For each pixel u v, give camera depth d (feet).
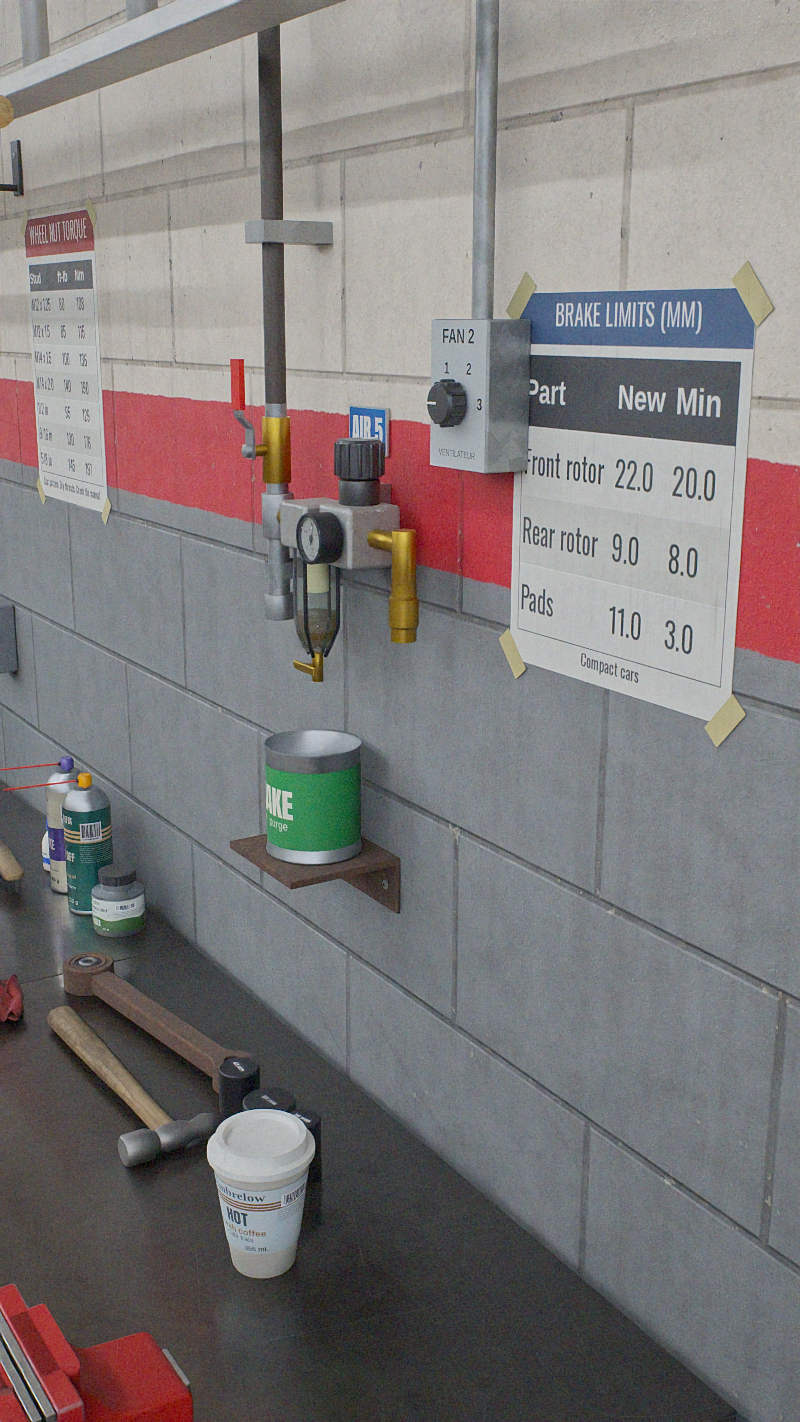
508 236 3.803
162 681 6.269
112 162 5.950
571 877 3.957
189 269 5.471
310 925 5.369
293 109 4.653
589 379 3.601
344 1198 4.456
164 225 5.606
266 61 4.353
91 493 6.675
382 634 4.634
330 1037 5.356
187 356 5.593
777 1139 3.412
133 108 5.701
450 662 4.321
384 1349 3.802
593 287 3.548
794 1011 3.307
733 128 3.097
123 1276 4.092
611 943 3.847
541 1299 3.997
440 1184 4.528
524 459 3.846
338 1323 3.901
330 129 4.479
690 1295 3.770
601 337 3.542
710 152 3.162
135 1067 5.236
